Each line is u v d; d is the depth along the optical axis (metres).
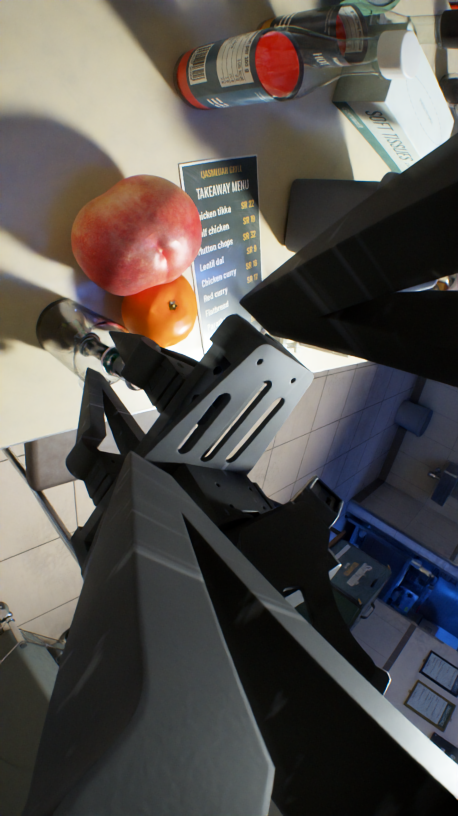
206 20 0.223
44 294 0.266
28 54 0.164
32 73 0.173
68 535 0.628
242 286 0.417
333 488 3.438
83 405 0.217
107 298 0.309
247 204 0.362
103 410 0.216
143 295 0.294
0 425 0.287
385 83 0.319
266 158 0.349
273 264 0.438
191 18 0.215
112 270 0.237
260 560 0.126
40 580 1.369
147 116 0.245
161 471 0.074
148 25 0.200
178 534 0.050
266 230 0.402
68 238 0.258
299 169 0.388
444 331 0.051
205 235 0.347
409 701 2.115
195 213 0.247
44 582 1.389
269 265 0.434
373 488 4.336
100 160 0.241
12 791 0.823
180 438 0.151
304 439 2.507
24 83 0.174
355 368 2.599
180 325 0.319
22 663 1.090
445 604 4.281
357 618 2.299
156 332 0.310
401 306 0.056
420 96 0.363
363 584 2.348
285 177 0.380
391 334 0.055
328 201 0.362
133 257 0.231
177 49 0.225
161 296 0.299
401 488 4.387
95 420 0.204
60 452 0.668
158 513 0.052
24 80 0.173
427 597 4.439
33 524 1.238
